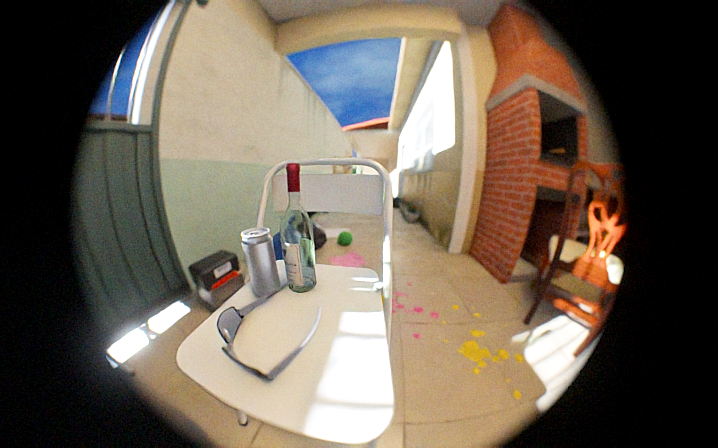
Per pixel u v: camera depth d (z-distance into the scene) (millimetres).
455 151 1304
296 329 226
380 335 219
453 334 548
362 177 414
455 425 188
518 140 702
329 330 229
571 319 321
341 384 141
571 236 595
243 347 173
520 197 733
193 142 678
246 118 1059
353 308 283
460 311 678
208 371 117
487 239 1075
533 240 1015
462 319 623
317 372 156
